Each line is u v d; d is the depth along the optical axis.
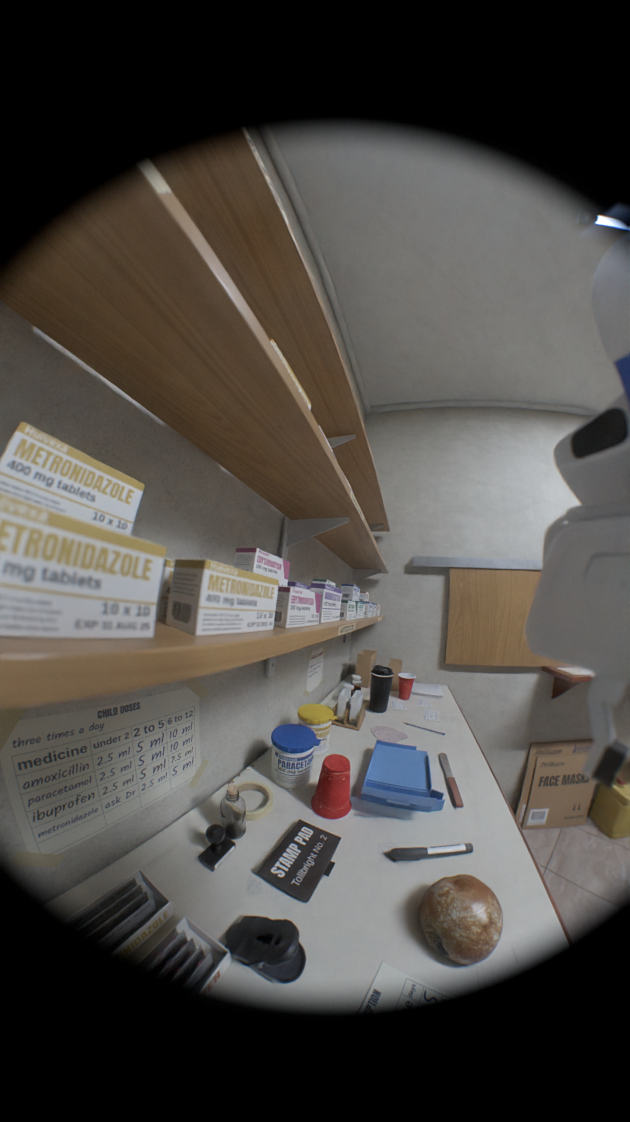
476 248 0.368
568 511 0.090
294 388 0.192
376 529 1.271
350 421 0.503
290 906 0.102
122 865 0.086
